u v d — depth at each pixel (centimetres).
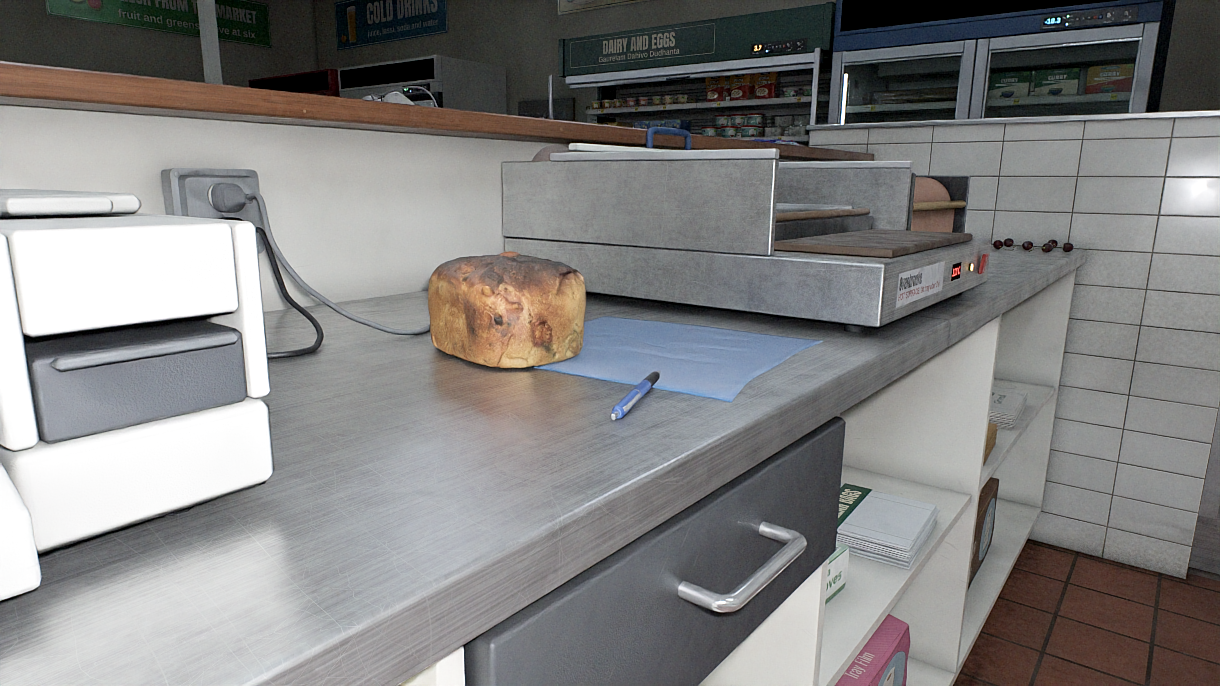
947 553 148.2
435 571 33.9
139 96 76.0
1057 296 217.8
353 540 36.8
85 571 33.6
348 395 61.4
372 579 33.2
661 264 102.4
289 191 100.2
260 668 27.1
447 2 669.6
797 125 442.5
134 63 666.3
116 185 84.2
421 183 116.9
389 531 37.7
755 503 59.4
